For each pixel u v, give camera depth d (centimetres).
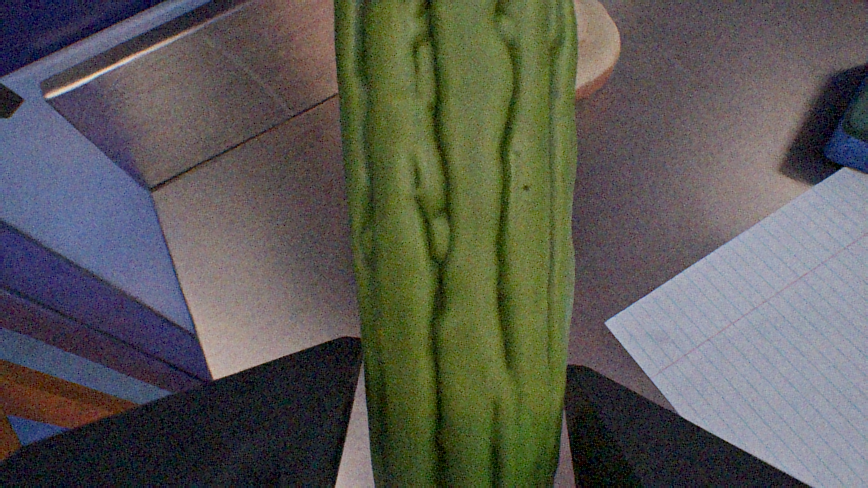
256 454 6.6
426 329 7.9
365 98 7.9
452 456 8.3
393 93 7.3
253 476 6.3
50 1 31.0
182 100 36.1
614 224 33.8
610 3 42.4
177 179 40.6
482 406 7.9
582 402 9.5
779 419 27.5
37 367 138.5
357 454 29.8
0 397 44.5
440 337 7.8
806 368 28.4
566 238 8.2
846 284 30.1
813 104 35.6
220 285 36.0
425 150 7.3
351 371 9.1
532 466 8.4
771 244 31.7
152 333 57.7
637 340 30.3
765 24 39.2
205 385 8.0
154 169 39.2
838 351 28.6
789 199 32.9
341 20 7.9
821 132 34.6
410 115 7.3
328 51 38.7
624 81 38.7
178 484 5.7
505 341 8.0
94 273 48.3
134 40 33.0
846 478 26.0
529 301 7.8
